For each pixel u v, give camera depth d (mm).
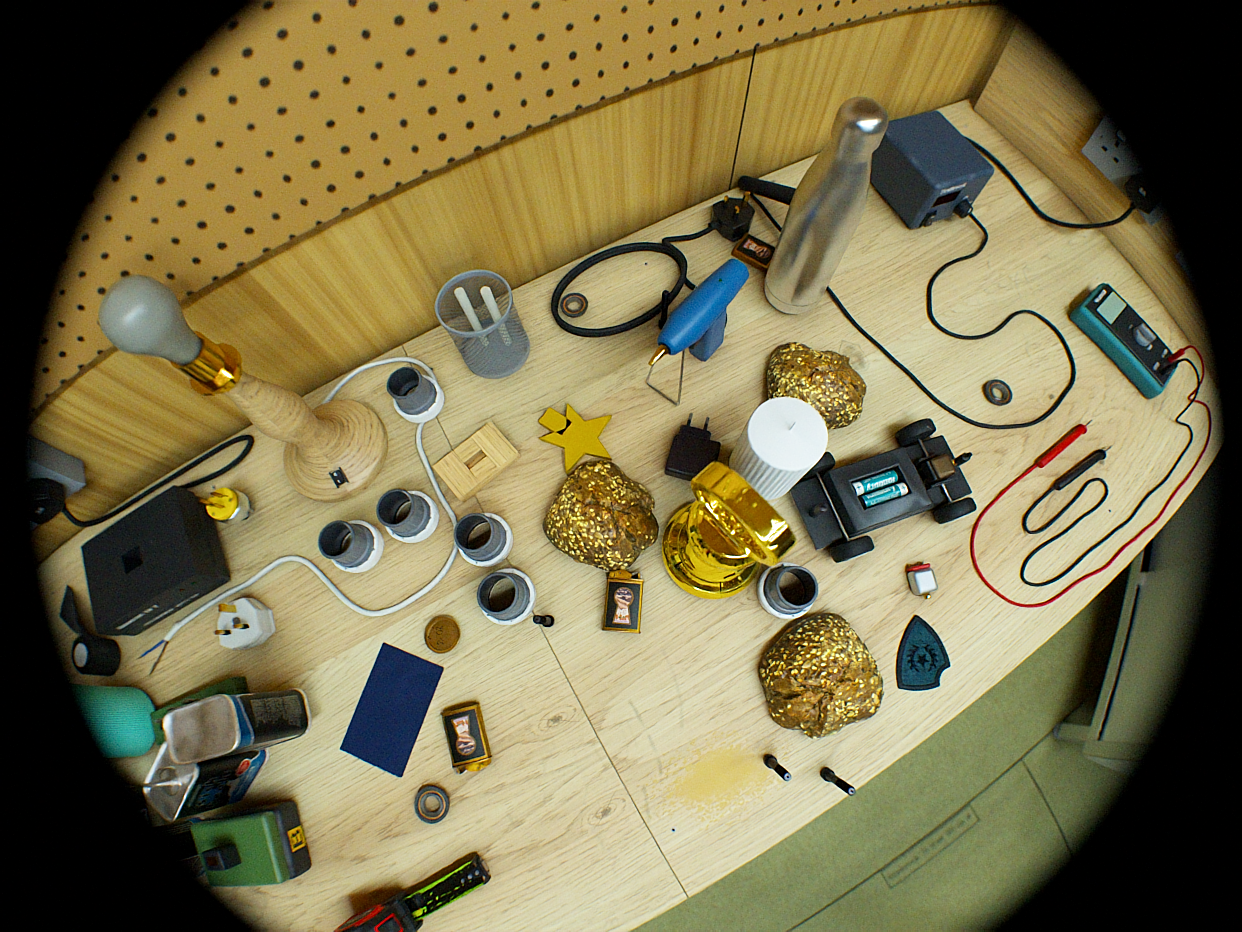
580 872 445
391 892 439
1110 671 1110
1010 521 538
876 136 396
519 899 437
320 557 547
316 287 500
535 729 488
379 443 572
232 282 441
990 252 657
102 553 490
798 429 421
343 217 452
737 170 676
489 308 550
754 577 514
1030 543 530
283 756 481
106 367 426
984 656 494
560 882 442
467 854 451
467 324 638
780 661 476
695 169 636
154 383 477
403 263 535
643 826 457
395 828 459
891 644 503
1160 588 1073
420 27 326
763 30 465
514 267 627
